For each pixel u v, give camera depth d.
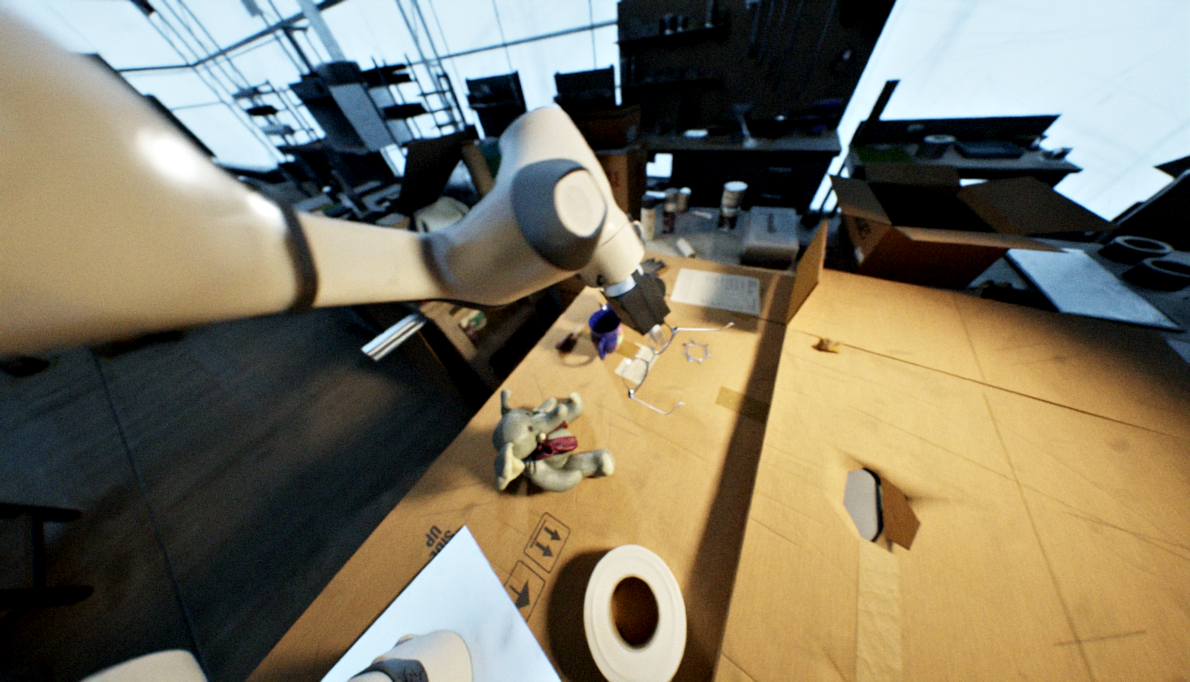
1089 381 0.550
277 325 2.633
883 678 0.331
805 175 2.047
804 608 0.377
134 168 0.074
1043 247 0.641
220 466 1.644
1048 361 0.589
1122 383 0.541
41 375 2.476
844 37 1.879
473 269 0.228
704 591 0.435
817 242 0.773
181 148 0.092
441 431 1.649
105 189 0.068
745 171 2.210
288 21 4.169
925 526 0.424
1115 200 2.029
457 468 0.614
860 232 0.983
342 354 2.236
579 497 0.547
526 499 0.555
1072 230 0.681
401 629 0.435
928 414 0.539
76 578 1.310
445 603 0.451
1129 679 0.313
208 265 0.094
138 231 0.074
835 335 0.699
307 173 5.994
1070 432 0.491
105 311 0.074
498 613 0.436
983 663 0.331
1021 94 1.911
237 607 1.167
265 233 0.129
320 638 0.444
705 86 2.396
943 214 1.006
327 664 0.423
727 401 0.657
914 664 0.336
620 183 1.319
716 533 0.484
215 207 0.099
